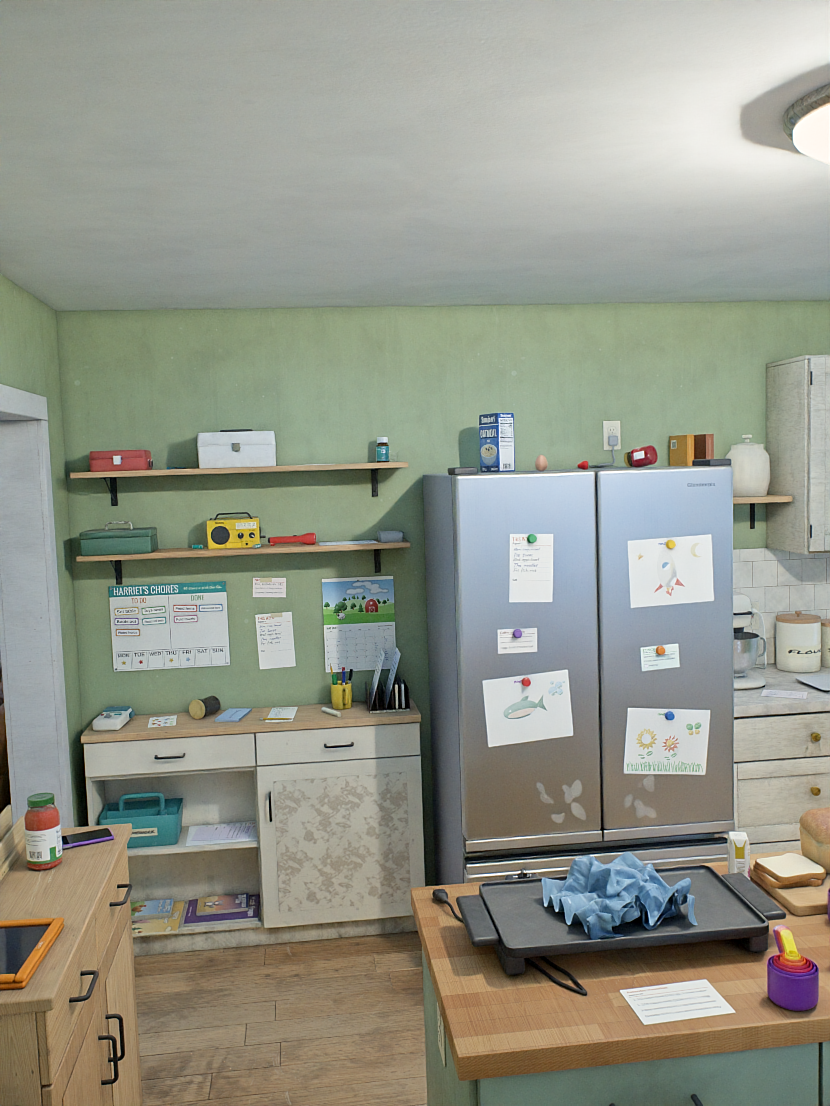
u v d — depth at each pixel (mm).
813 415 3716
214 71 1523
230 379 3768
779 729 3487
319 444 3829
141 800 3851
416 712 3723
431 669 3841
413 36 1422
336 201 2289
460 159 2004
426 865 4022
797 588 4111
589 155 2005
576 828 3221
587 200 2353
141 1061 3024
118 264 2896
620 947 1678
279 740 3643
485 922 1755
